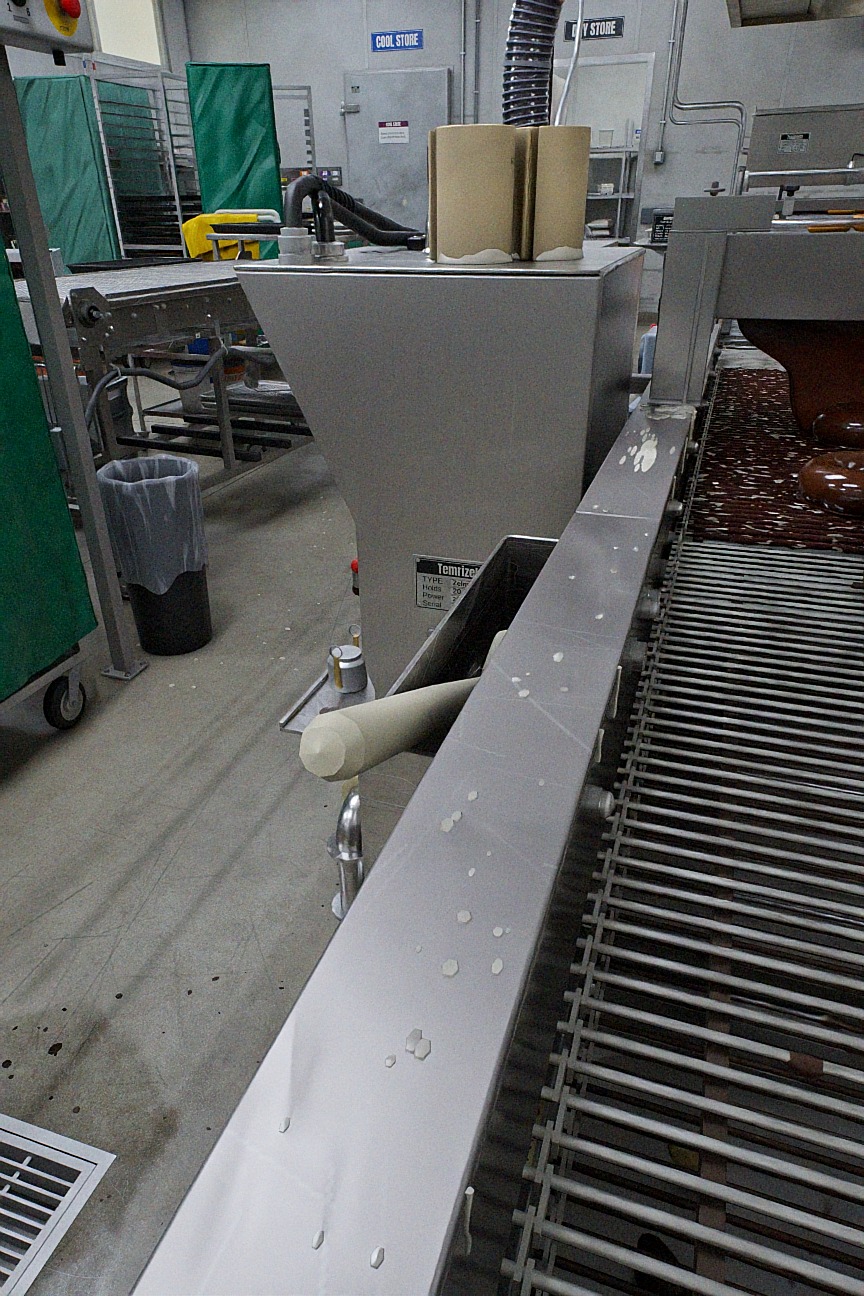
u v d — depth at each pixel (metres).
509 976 0.209
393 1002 0.202
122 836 1.690
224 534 3.211
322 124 8.281
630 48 7.235
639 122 9.120
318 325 0.707
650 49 7.195
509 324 0.657
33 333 2.250
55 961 1.417
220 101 5.078
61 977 1.388
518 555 0.570
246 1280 0.152
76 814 1.753
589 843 0.335
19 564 1.748
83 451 1.992
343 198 0.805
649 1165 0.214
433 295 0.666
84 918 1.500
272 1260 0.155
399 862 0.245
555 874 0.240
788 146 3.135
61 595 1.885
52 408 2.438
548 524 0.720
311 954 1.420
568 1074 0.238
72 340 2.664
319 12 7.869
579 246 0.719
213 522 3.331
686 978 0.460
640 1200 0.383
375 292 0.679
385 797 0.362
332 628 2.497
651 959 0.270
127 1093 1.208
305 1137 0.174
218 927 1.476
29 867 1.616
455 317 0.668
